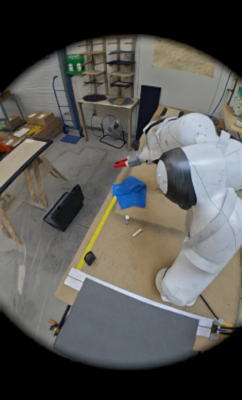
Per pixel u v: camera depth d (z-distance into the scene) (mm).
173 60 1772
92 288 694
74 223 1892
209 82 1832
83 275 730
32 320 1244
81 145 2879
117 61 1865
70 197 1605
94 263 769
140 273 745
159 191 1062
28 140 1687
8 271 1506
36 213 1965
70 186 2254
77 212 1957
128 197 1020
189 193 247
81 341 559
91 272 742
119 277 732
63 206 1539
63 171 2445
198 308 647
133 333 588
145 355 539
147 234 869
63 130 2998
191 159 242
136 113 2608
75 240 1760
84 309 639
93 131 3192
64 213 1599
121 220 920
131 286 708
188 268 353
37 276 1503
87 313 631
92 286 699
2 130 3377
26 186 2247
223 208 228
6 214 1403
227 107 1292
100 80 2327
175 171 243
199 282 347
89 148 2822
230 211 226
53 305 1349
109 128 2662
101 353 531
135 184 1039
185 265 362
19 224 1859
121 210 963
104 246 824
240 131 1026
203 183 242
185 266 362
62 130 3209
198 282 347
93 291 686
